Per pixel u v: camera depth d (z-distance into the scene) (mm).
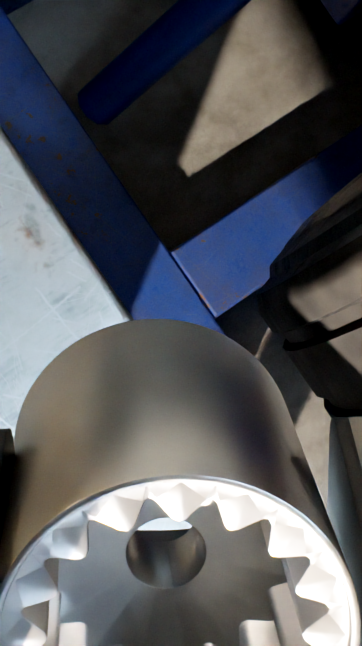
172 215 1335
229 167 1363
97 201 1240
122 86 1206
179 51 1168
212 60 1380
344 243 652
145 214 1326
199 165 1354
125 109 1341
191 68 1371
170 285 1246
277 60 1403
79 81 1332
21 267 350
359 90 1425
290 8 1419
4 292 347
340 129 1410
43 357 347
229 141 1369
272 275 839
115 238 1238
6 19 1246
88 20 1347
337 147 1325
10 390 343
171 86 1361
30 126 1234
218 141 1365
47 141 1236
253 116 1382
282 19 1414
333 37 1428
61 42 1334
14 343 345
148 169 1336
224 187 1357
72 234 357
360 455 135
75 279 354
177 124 1355
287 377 1339
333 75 1419
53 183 1230
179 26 1150
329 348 721
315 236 714
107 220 1239
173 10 1153
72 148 1242
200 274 1257
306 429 1335
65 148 1240
